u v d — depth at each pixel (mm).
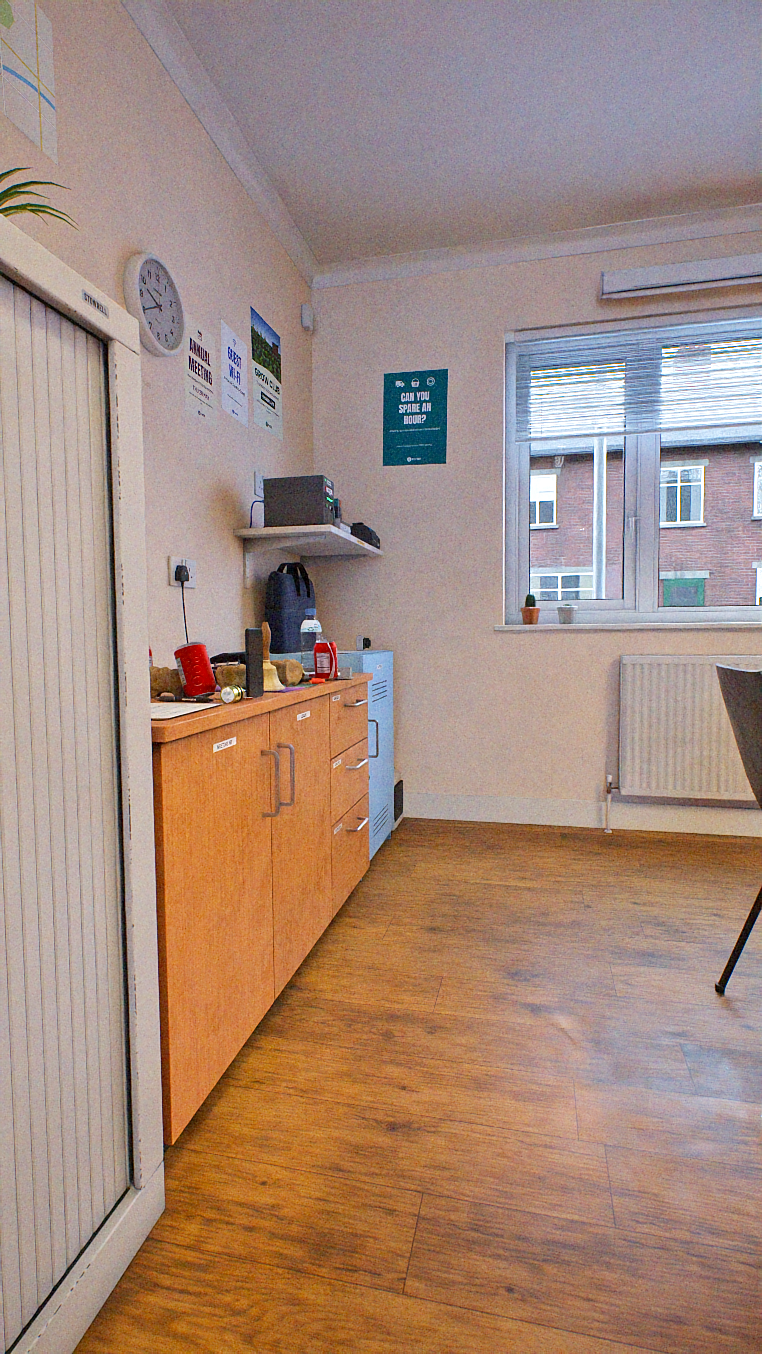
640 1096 1260
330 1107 1239
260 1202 1033
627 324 2852
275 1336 836
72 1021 849
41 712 791
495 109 2152
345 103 2122
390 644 3152
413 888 2290
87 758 873
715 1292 887
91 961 883
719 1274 912
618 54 1951
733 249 2730
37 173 1424
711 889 2258
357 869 2135
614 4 1794
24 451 763
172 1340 833
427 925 2001
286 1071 1341
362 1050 1406
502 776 3068
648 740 2830
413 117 2183
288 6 1792
